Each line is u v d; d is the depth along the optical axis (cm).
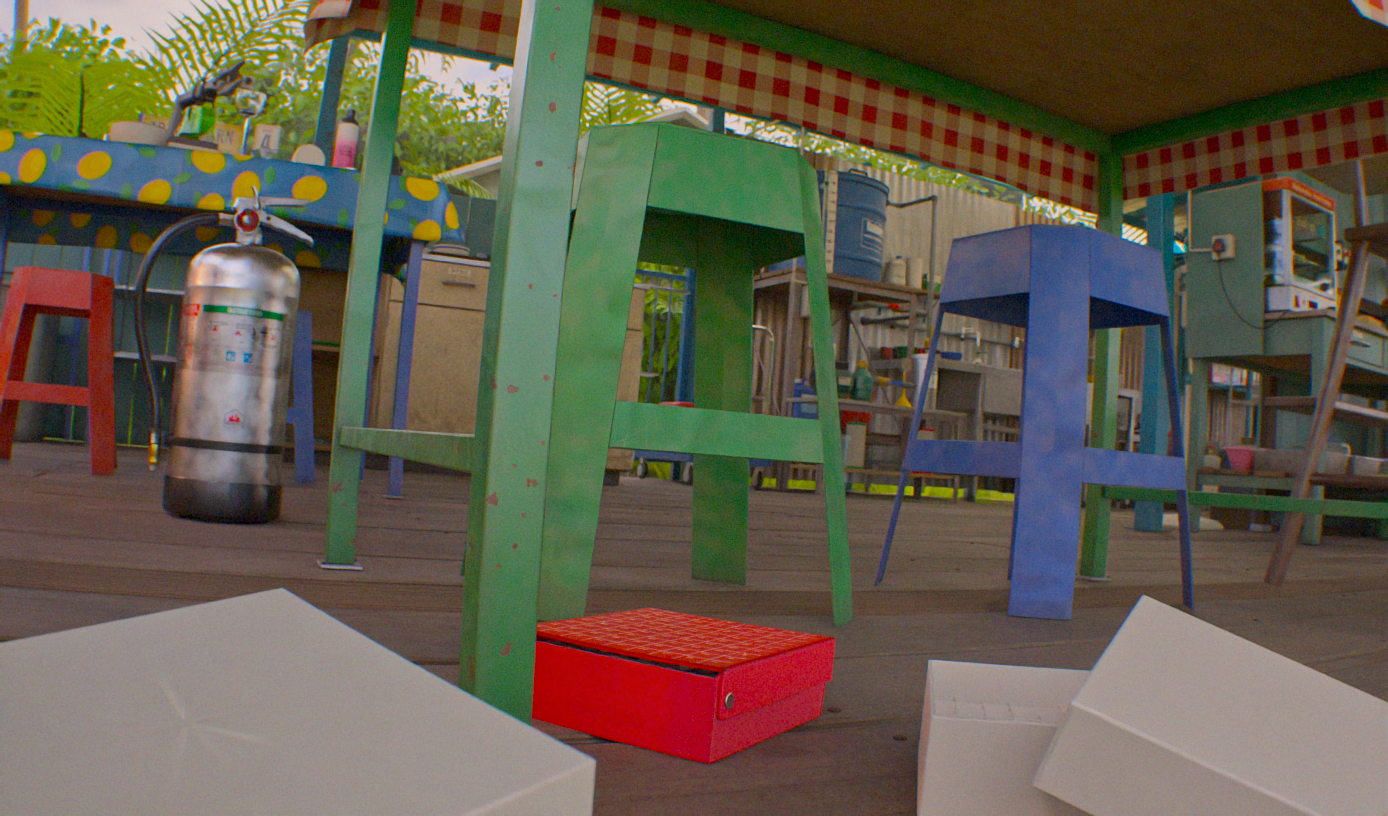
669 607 99.7
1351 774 30.6
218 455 135.9
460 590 98.5
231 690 23.0
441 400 396.1
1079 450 108.8
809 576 136.7
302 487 236.5
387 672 25.4
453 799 19.9
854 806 43.4
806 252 95.9
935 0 115.5
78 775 17.9
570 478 86.5
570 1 47.7
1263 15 103.2
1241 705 34.4
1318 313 305.5
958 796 39.1
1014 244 117.4
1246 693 35.5
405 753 21.5
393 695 24.2
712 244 118.6
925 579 142.1
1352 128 119.7
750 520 261.2
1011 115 144.8
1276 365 357.5
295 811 18.5
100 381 204.5
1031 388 111.7
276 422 142.9
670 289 604.6
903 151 142.8
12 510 119.2
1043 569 107.2
